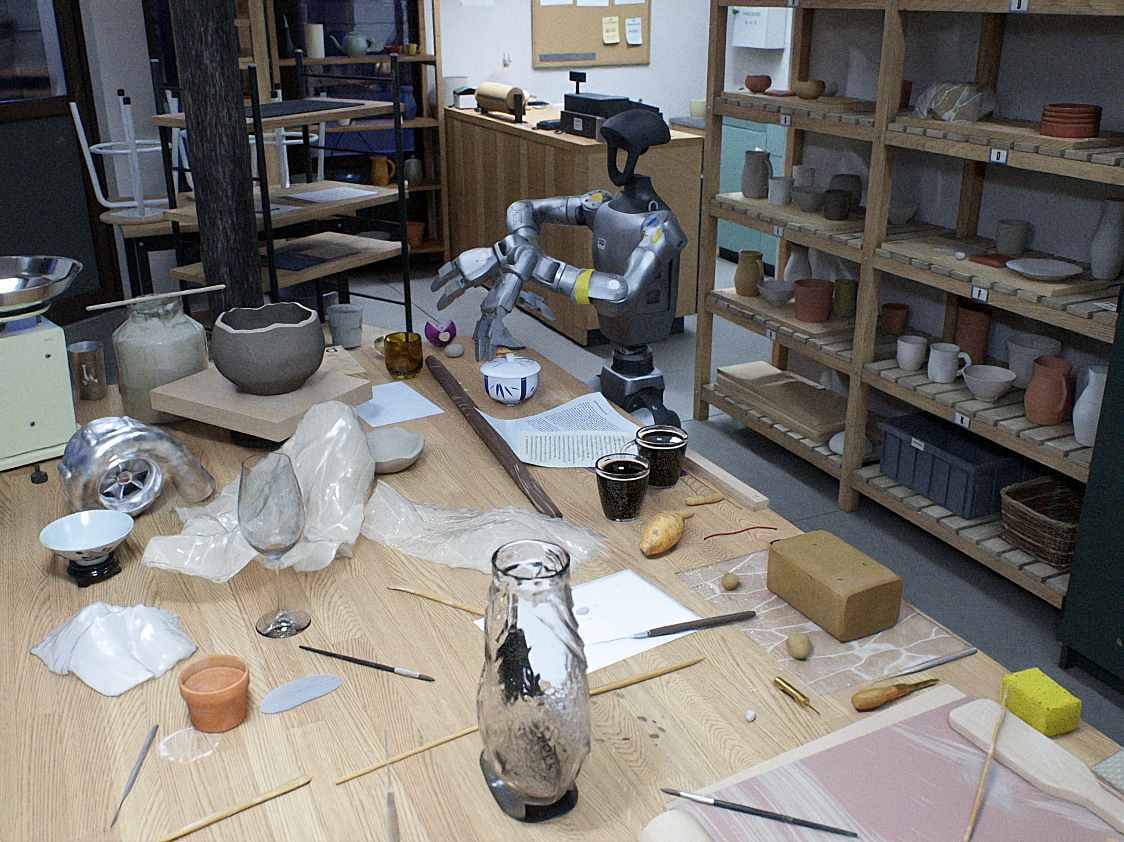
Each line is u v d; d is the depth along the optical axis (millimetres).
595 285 2113
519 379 2104
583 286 2109
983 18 3138
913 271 3061
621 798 1113
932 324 3581
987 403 2993
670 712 1244
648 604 1460
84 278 5560
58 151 5305
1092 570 2543
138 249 4202
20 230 5178
